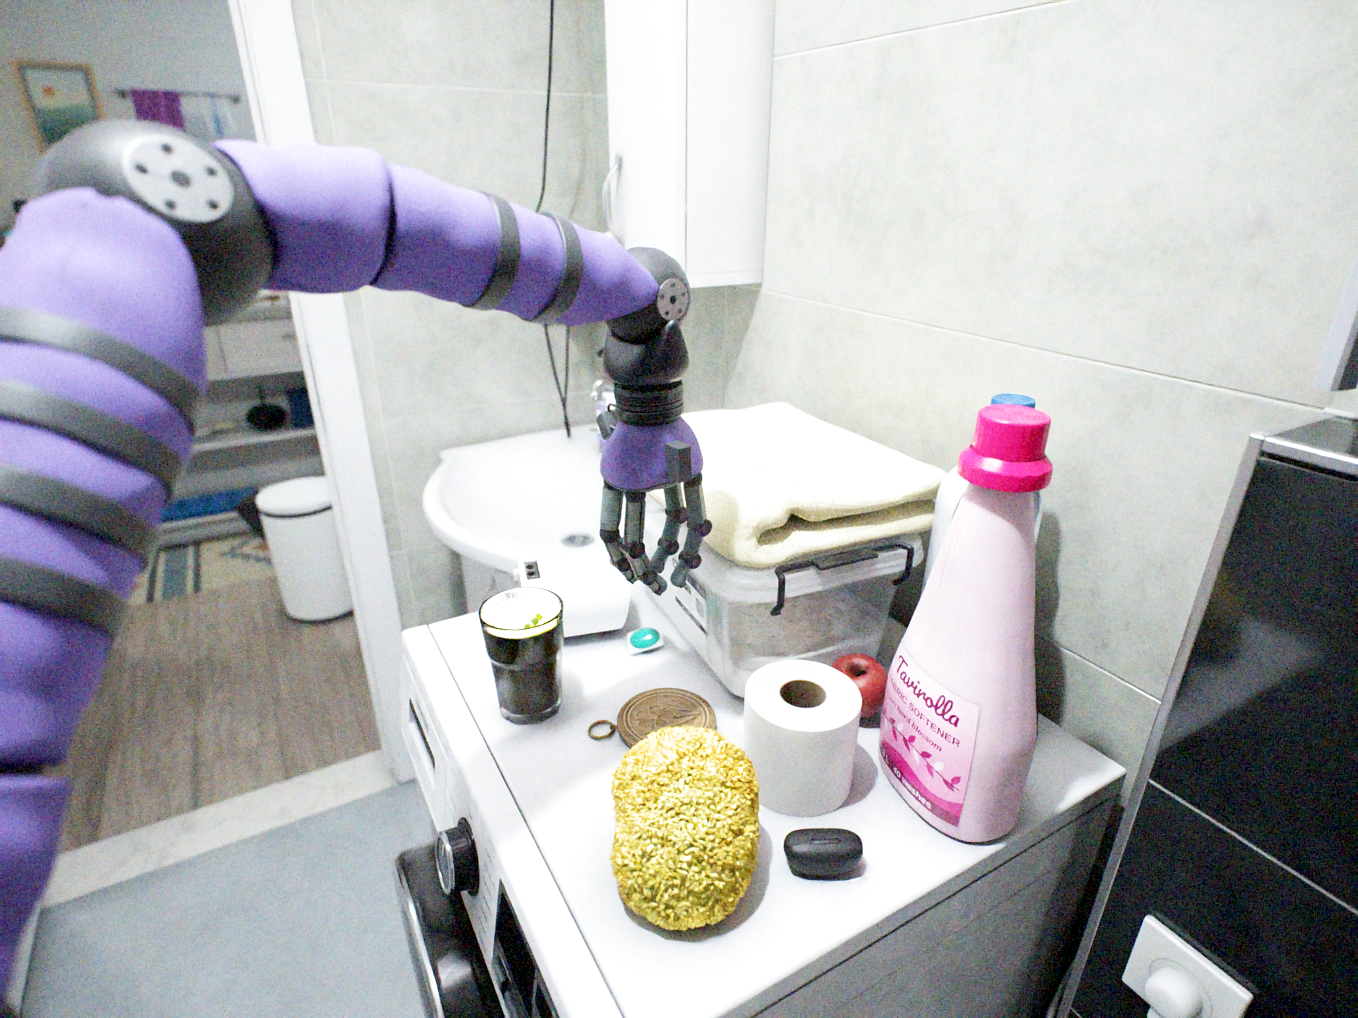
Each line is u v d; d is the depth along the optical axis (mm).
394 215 439
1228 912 604
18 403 285
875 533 790
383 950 1477
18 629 269
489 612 784
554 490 1611
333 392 1475
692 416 996
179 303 336
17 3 3842
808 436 942
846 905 603
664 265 588
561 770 737
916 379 919
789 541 759
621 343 624
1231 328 616
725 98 1006
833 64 929
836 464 868
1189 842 620
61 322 301
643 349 605
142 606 2635
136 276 324
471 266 477
